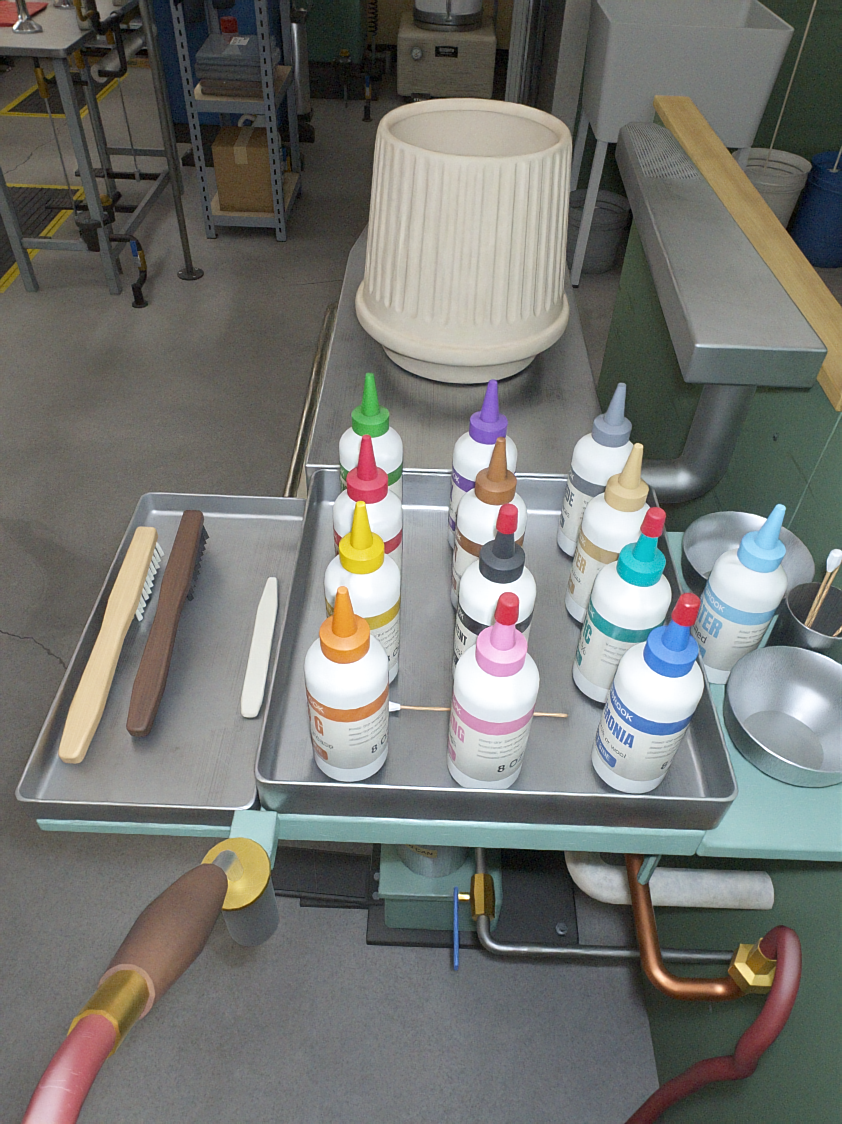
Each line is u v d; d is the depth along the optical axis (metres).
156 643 0.653
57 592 1.924
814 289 0.923
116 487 2.207
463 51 4.593
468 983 1.333
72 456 2.298
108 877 1.440
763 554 0.583
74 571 1.975
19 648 1.801
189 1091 1.213
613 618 0.562
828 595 0.663
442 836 0.570
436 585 0.715
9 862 1.454
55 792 0.583
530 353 0.843
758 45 2.547
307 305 2.980
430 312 0.812
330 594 0.562
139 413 2.458
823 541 0.799
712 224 0.911
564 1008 1.310
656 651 0.491
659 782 0.570
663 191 0.979
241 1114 1.194
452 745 0.551
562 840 0.569
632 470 0.590
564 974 1.348
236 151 3.164
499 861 1.341
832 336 0.845
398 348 0.841
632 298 1.592
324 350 1.545
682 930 1.159
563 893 1.425
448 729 0.609
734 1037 0.964
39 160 3.950
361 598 0.552
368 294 0.864
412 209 0.759
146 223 3.458
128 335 2.786
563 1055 1.262
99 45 5.037
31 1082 1.215
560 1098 1.221
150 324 2.845
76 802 0.551
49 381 2.567
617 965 1.360
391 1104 1.209
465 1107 1.209
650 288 1.465
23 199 3.586
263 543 0.776
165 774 0.596
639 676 0.505
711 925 1.050
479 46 4.573
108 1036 0.268
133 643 0.683
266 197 3.288
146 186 3.754
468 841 0.574
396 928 1.373
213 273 3.142
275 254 3.280
